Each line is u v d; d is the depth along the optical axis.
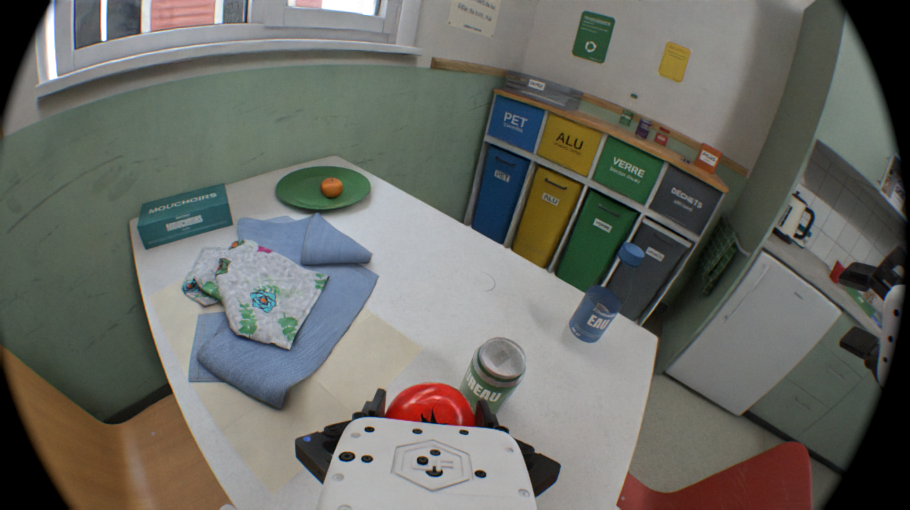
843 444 0.565
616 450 0.350
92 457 0.242
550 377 0.452
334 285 0.529
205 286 0.422
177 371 0.318
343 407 0.357
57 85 0.242
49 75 0.262
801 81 0.700
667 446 1.007
